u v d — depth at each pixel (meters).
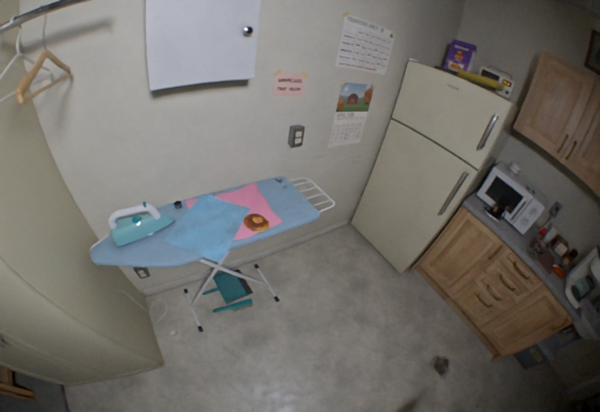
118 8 0.411
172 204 0.987
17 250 0.297
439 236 1.486
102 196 0.822
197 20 0.493
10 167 0.311
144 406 0.805
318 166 1.451
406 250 1.648
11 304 0.275
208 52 0.584
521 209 0.979
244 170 1.176
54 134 0.542
